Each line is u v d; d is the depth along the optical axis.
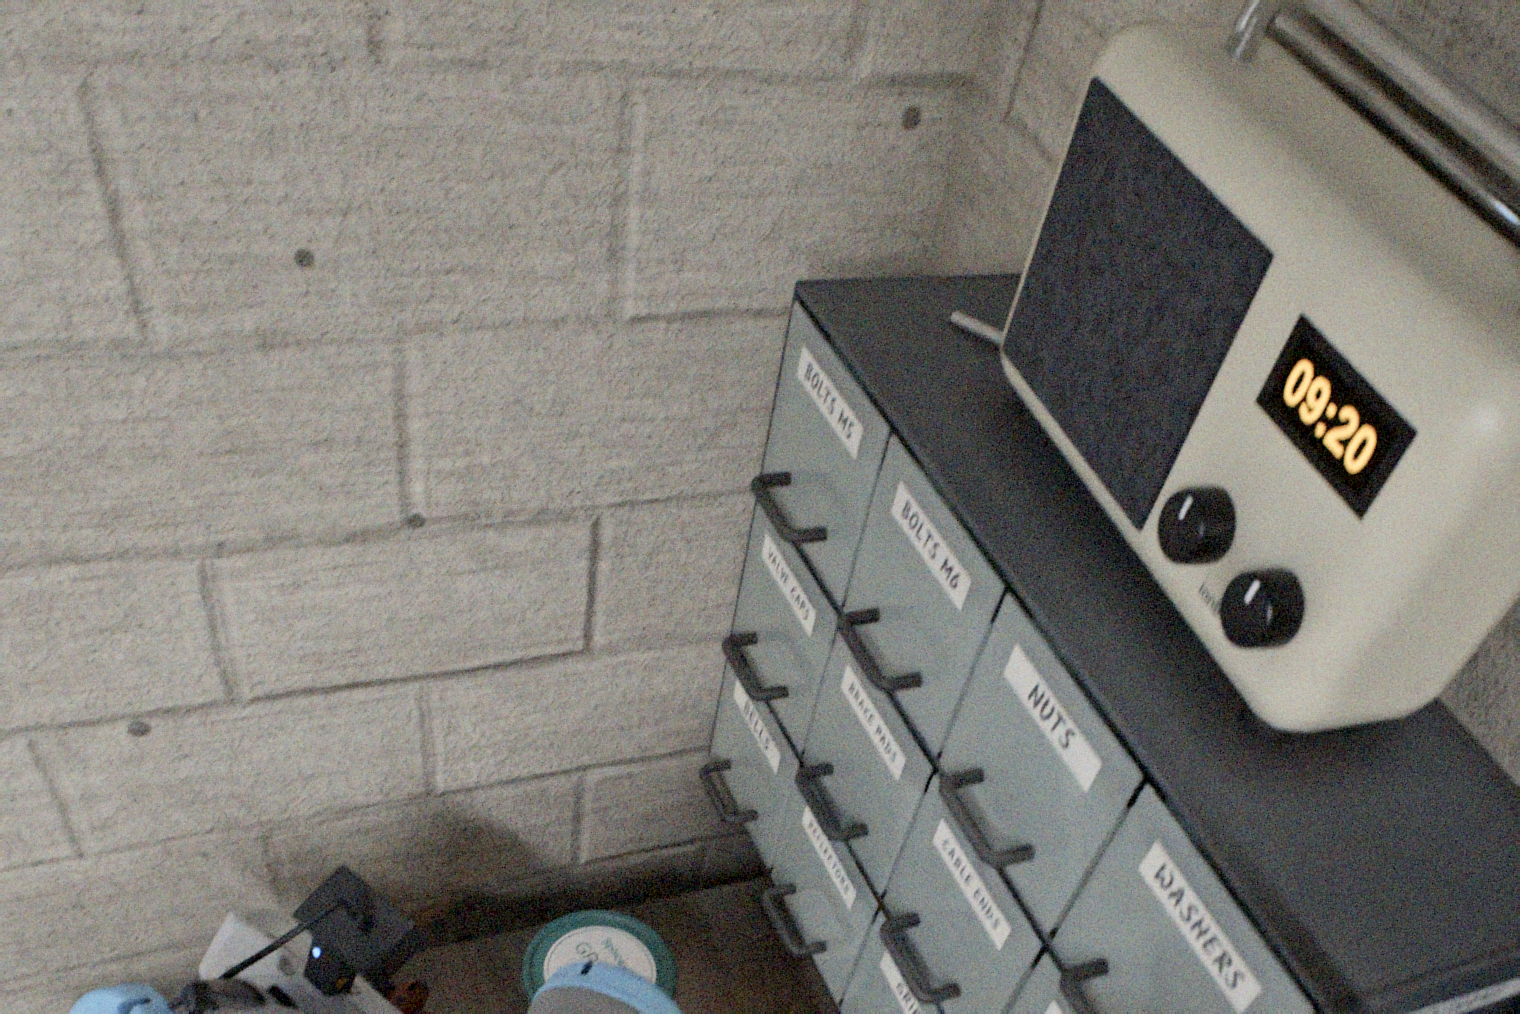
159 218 0.605
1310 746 0.498
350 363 0.697
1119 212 0.481
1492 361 0.370
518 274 0.693
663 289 0.733
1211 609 0.481
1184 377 0.467
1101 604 0.525
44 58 0.540
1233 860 0.455
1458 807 0.494
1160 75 0.459
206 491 0.725
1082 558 0.541
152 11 0.542
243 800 0.927
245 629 0.809
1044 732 0.529
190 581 0.767
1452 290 0.386
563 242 0.689
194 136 0.584
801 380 0.644
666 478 0.841
